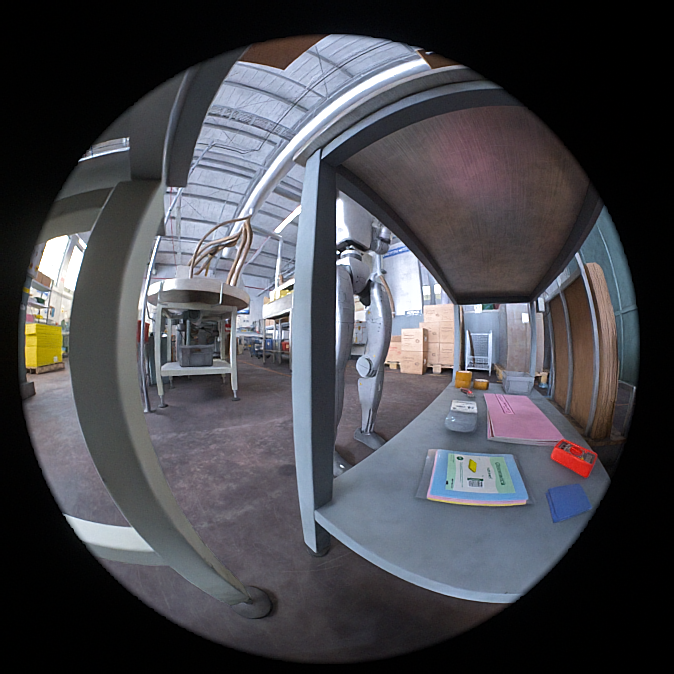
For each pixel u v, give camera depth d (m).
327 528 0.174
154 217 0.056
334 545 0.238
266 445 0.685
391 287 4.304
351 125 0.126
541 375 1.159
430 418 0.514
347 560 0.193
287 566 0.170
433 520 0.144
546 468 0.108
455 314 1.057
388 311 0.669
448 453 0.283
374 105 0.079
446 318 2.773
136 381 0.068
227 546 0.184
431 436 0.396
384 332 0.659
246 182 4.184
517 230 0.235
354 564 0.181
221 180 3.806
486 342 2.637
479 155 0.102
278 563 0.175
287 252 9.870
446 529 0.120
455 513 0.142
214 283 0.984
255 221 6.681
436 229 0.389
